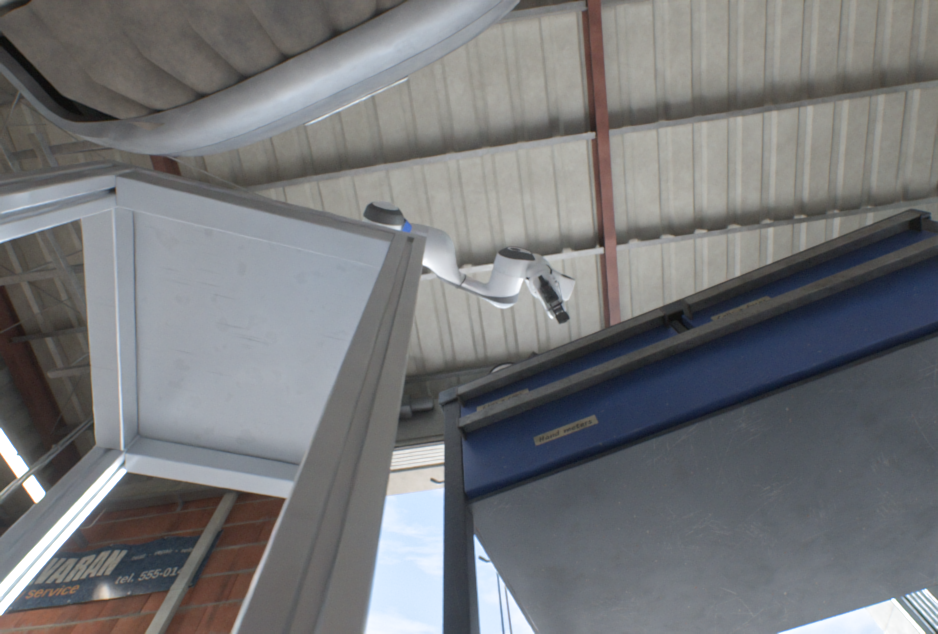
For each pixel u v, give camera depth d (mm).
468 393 757
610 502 588
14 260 4713
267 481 690
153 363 645
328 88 1634
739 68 4405
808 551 644
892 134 4599
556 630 688
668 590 663
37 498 3737
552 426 625
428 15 1489
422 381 5022
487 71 4336
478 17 1609
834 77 4435
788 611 696
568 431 603
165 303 610
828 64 4401
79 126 1531
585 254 4683
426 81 4345
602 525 604
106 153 4438
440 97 4415
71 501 570
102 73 1456
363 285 613
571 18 4231
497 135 4499
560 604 664
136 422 676
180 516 4270
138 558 3872
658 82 4431
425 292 4917
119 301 571
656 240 4658
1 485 4536
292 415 690
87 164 508
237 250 586
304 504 187
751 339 613
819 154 4633
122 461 657
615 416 593
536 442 610
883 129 4583
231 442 704
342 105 1881
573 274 4934
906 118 4588
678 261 4901
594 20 4044
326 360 655
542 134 4508
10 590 489
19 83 1434
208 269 594
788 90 4456
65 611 3519
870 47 4370
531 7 4197
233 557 3765
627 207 4755
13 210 400
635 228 4820
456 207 4709
